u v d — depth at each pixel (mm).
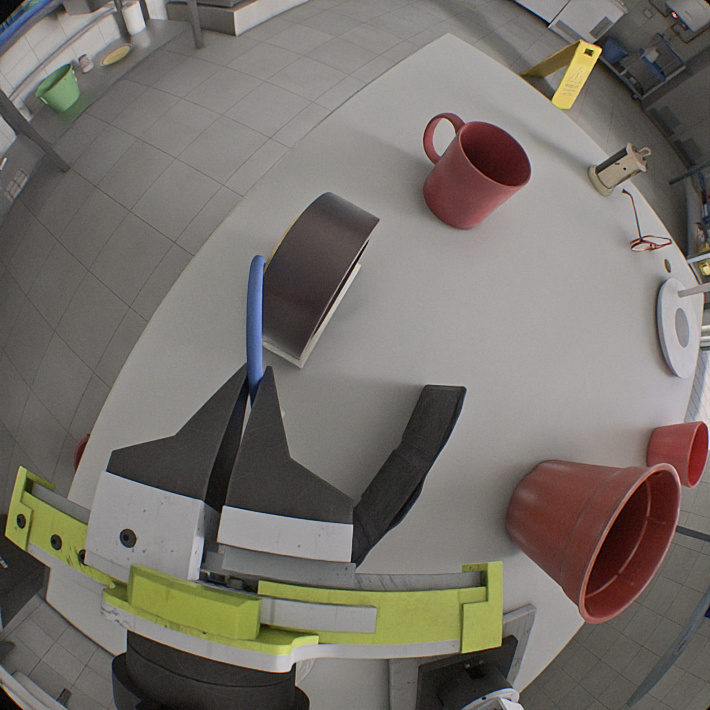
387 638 74
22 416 891
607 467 260
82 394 977
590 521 205
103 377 1002
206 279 293
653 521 231
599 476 245
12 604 464
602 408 373
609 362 380
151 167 1073
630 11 1029
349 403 312
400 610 80
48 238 956
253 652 52
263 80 1186
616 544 262
